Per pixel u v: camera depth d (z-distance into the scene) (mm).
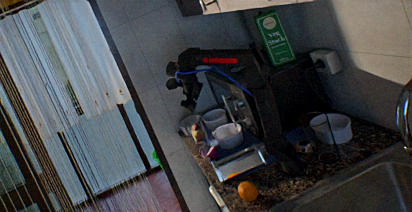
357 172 848
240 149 1193
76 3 2732
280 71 1137
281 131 949
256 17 1192
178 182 1614
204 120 1454
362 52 940
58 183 1674
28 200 1624
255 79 895
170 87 1154
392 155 855
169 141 1602
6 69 1626
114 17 1551
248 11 1542
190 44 1601
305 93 1147
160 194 2568
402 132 587
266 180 970
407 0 736
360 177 839
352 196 835
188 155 1616
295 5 1157
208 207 1637
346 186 834
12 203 1496
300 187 884
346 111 1136
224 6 1001
